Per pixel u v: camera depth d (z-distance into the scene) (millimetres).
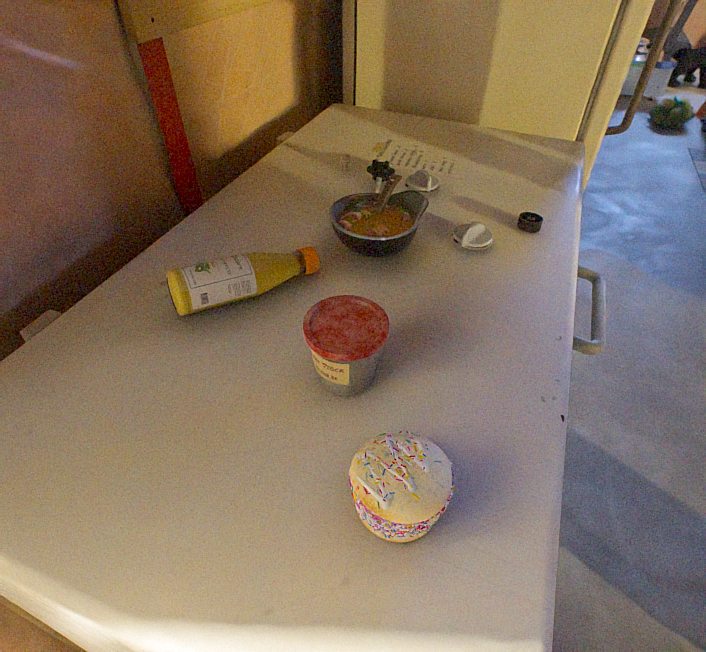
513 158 979
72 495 422
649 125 3527
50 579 372
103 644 538
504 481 443
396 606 363
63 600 365
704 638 1095
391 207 733
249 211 793
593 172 2905
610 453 1445
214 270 572
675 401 1601
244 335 577
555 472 452
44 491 424
